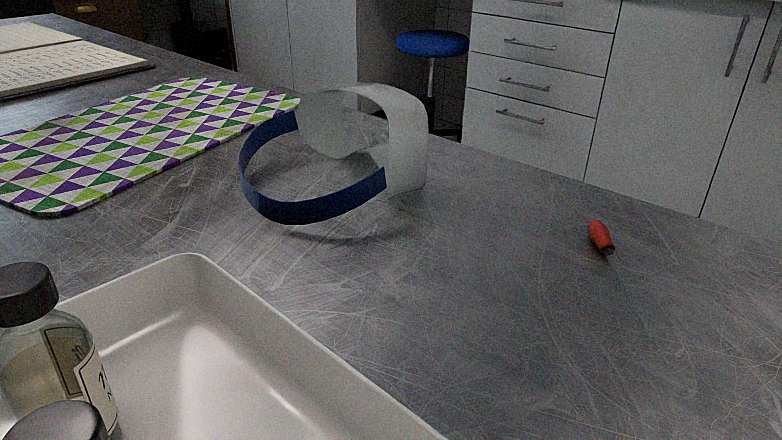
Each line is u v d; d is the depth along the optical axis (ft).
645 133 6.081
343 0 8.218
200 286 1.116
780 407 0.958
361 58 8.559
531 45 6.404
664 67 5.708
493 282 1.252
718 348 1.080
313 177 1.701
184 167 1.751
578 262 1.325
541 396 0.970
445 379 1.001
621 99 6.111
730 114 5.482
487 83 7.143
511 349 1.069
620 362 1.043
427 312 1.160
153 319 1.087
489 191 1.636
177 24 11.710
